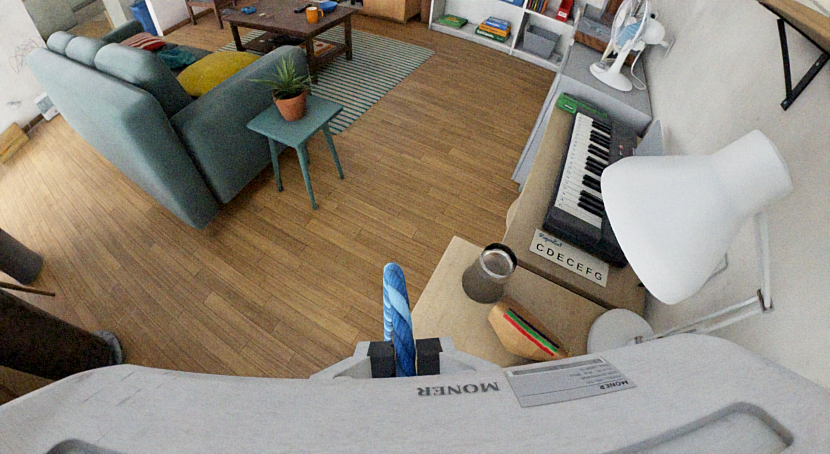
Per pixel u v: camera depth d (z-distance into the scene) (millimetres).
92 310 1084
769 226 358
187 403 58
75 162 1569
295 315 1223
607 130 920
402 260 1408
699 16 804
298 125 1188
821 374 187
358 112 1955
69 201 1391
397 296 127
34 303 1026
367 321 1241
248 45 2174
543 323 529
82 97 777
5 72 1332
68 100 929
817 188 269
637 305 648
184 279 1243
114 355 986
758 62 454
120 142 837
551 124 995
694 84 766
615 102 1075
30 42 1427
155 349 1055
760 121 431
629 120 1095
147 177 980
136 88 792
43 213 1319
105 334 1023
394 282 133
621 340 496
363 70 2264
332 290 1299
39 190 1409
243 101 1133
